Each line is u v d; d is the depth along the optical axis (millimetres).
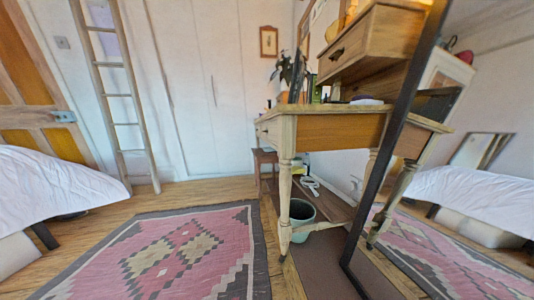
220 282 525
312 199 742
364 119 437
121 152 1155
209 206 1044
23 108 1137
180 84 1330
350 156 730
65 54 1084
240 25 1243
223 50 1287
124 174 1192
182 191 1323
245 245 687
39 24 1008
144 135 1150
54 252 687
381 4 339
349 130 439
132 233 791
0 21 976
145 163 1461
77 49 1088
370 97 474
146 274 562
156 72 1227
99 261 625
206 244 699
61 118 1193
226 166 1665
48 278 564
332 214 612
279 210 976
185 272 565
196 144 1540
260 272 557
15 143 1207
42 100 1152
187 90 1357
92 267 598
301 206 783
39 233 663
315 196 761
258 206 1022
